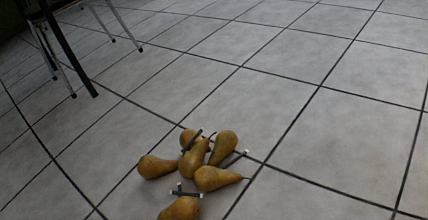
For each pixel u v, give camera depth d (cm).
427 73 110.4
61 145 80.5
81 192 65.7
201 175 66.0
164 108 97.5
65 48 86.2
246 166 76.7
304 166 76.7
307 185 71.7
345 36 136.9
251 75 112.8
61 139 83.0
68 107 98.7
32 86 114.3
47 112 96.0
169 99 101.8
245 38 139.6
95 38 157.9
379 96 99.9
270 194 69.5
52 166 72.3
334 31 141.6
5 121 90.3
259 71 114.9
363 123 89.5
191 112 95.5
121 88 108.9
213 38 141.9
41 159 74.3
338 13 160.2
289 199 68.3
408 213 63.9
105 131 87.2
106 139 84.0
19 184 64.3
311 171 75.3
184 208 58.5
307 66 116.6
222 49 131.6
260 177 73.8
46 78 120.2
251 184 71.9
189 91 105.5
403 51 124.3
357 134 85.8
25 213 56.3
